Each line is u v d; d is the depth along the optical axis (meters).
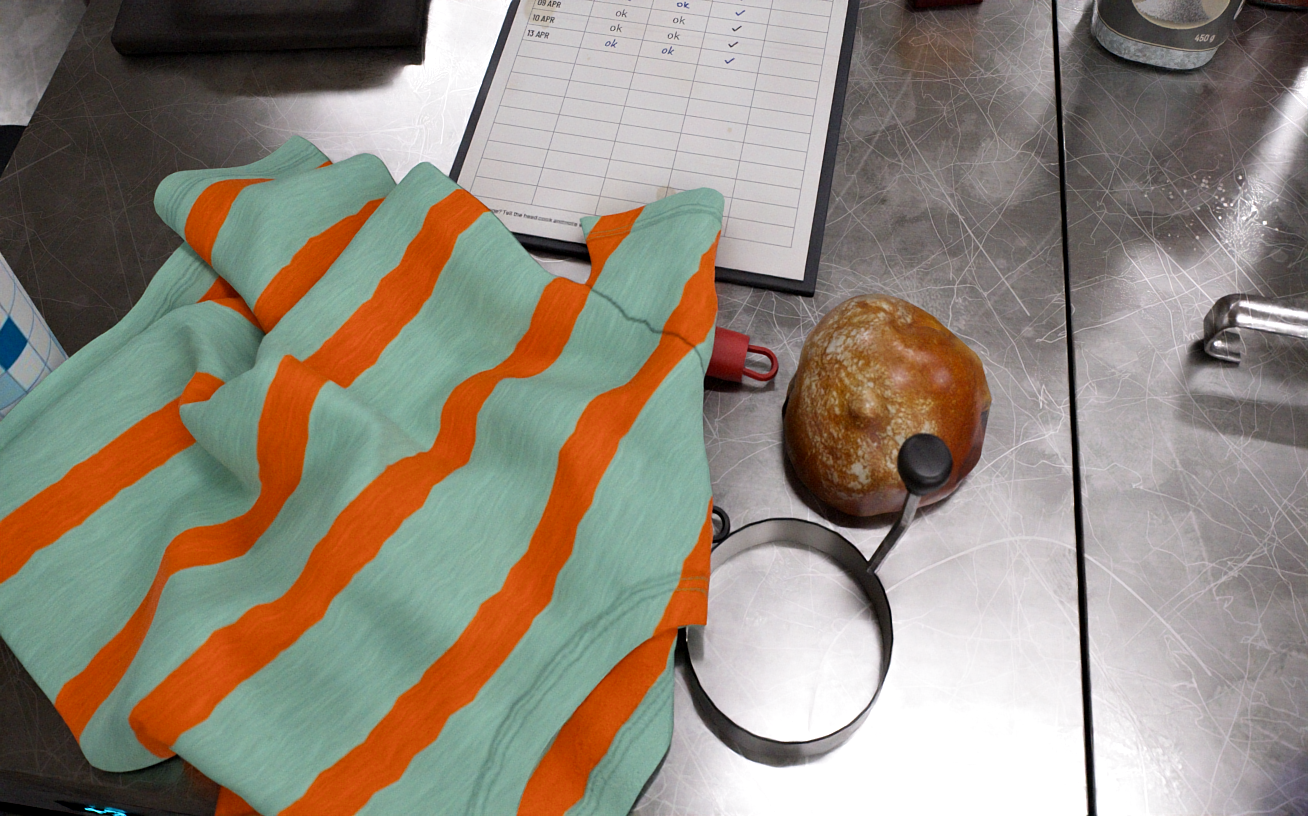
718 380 0.572
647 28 0.683
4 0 1.735
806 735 0.487
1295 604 0.505
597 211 0.619
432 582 0.482
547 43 0.681
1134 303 0.583
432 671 0.483
